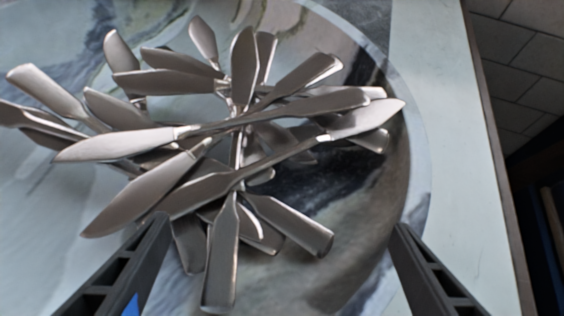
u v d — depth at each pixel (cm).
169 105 20.9
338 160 20.1
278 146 17.8
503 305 17.8
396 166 18.1
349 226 17.0
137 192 13.9
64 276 14.1
